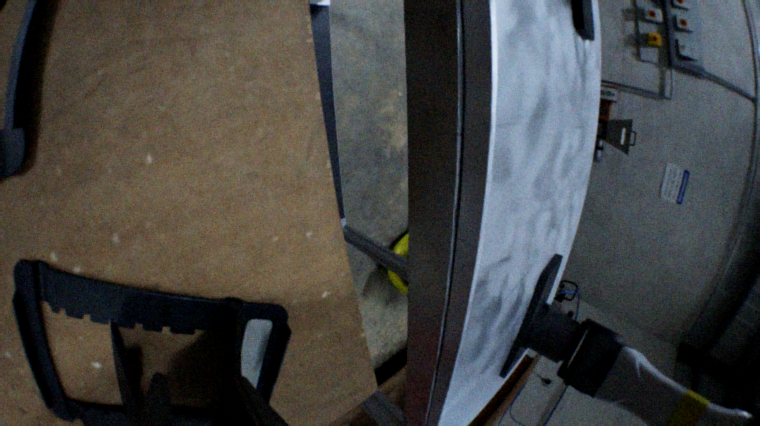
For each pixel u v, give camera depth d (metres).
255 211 0.076
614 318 2.205
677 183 1.358
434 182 0.142
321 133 0.082
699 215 1.237
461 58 0.104
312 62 0.070
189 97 0.052
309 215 0.089
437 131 0.129
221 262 0.073
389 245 1.450
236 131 0.064
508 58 0.096
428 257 0.166
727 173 0.891
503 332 0.243
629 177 1.737
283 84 0.068
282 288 0.091
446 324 0.171
